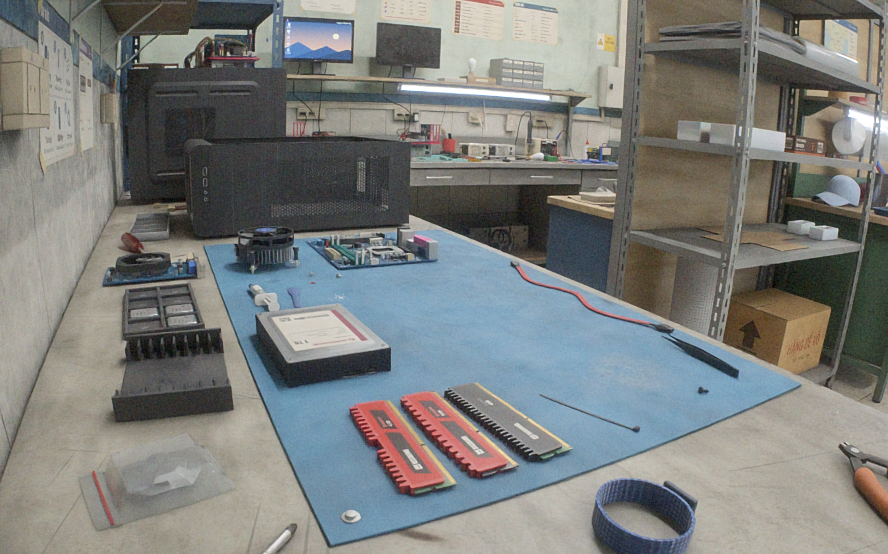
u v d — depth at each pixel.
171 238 1.118
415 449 0.414
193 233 1.170
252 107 1.603
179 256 0.976
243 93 1.582
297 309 0.648
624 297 2.237
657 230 2.159
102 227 1.209
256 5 2.123
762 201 2.540
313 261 0.962
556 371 0.572
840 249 2.071
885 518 0.321
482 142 4.159
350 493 0.368
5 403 0.387
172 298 0.737
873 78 2.876
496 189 4.344
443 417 0.462
